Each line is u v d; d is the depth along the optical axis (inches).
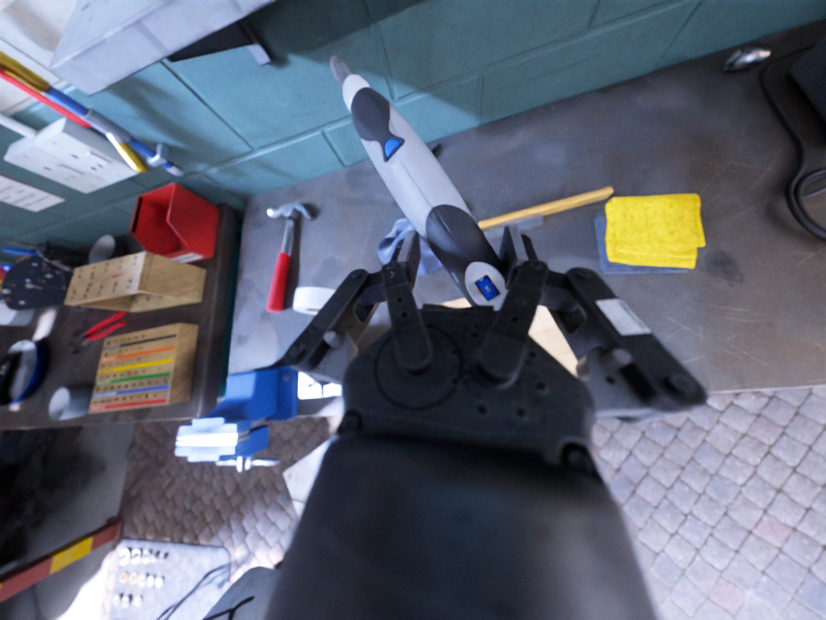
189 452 14.31
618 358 2.40
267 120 18.38
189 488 59.00
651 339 2.50
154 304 24.32
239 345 21.38
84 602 58.94
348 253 20.73
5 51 13.15
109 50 7.80
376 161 4.72
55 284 26.24
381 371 2.72
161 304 24.05
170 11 7.12
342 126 19.53
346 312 3.64
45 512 69.04
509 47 15.53
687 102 16.51
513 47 15.55
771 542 33.64
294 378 18.61
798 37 15.69
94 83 8.60
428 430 2.18
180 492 59.39
